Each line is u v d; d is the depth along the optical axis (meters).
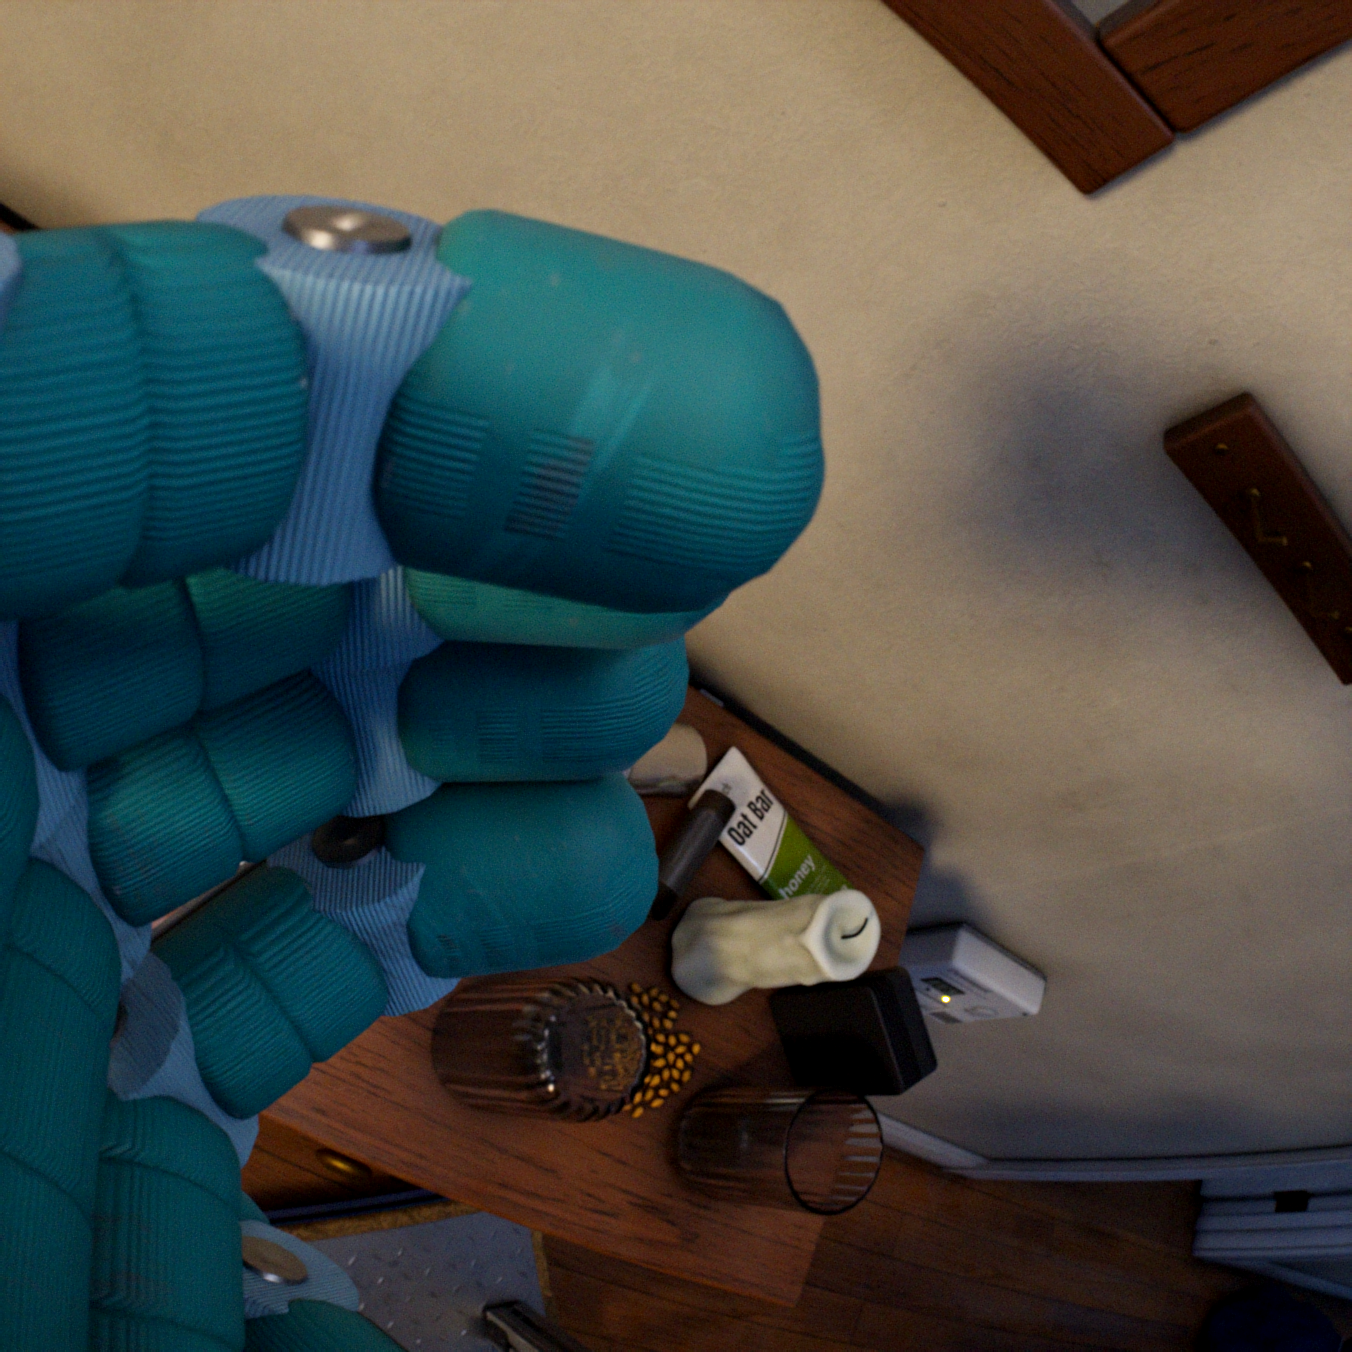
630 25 0.324
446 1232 1.058
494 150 0.387
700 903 0.591
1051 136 0.288
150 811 0.061
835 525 0.515
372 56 0.358
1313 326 0.327
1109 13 0.253
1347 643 0.421
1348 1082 0.928
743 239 0.393
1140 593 0.480
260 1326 0.067
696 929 0.568
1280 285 0.320
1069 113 0.278
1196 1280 2.081
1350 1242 1.750
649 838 0.086
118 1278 0.053
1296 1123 1.087
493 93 0.363
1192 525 0.433
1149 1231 2.003
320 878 0.079
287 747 0.067
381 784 0.076
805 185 0.363
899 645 0.577
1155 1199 2.036
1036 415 0.417
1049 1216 1.834
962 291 0.380
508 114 0.370
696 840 0.577
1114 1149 1.385
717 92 0.339
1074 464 0.431
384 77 0.366
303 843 0.082
